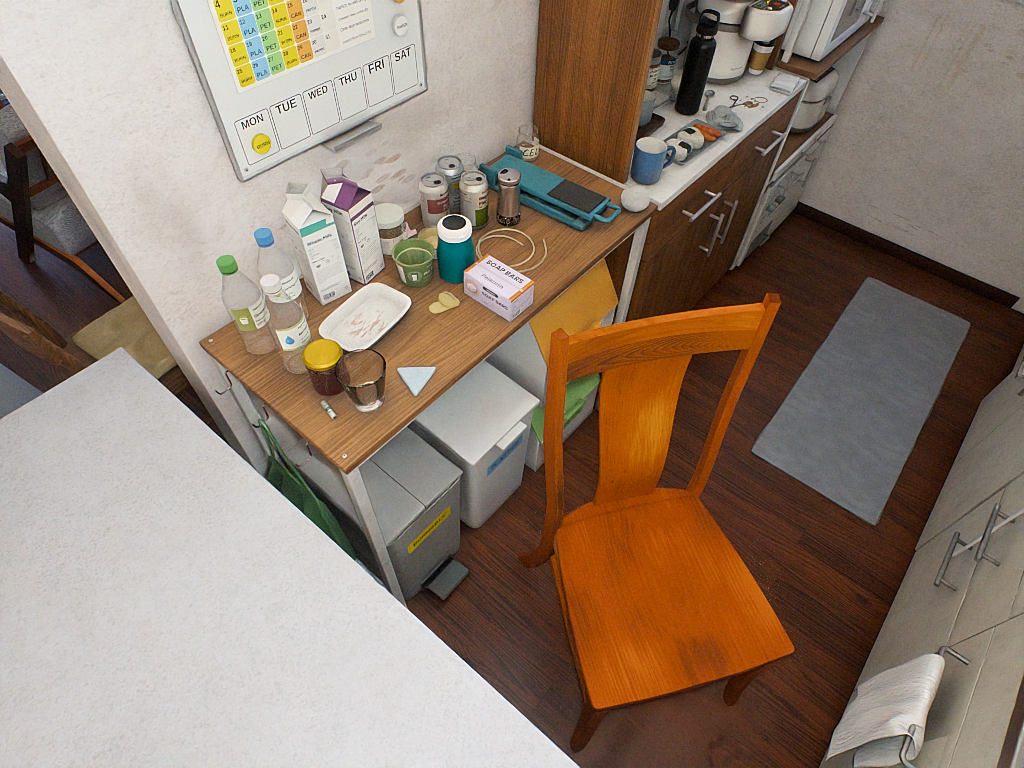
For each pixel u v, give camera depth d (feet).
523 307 4.127
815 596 5.928
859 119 8.359
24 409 3.911
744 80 6.464
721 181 6.066
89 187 2.965
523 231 4.686
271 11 3.160
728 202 6.502
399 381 3.750
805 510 6.497
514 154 5.069
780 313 8.327
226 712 2.891
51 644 3.052
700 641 4.243
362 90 3.864
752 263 8.952
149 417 3.903
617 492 4.783
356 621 3.166
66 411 3.912
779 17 5.700
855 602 5.904
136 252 3.318
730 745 5.124
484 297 4.111
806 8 6.174
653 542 4.749
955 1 6.989
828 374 7.659
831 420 7.227
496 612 5.739
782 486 6.668
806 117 7.805
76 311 7.941
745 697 5.355
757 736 5.171
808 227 9.525
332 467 4.933
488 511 6.154
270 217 3.871
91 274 7.895
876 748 3.848
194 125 3.198
